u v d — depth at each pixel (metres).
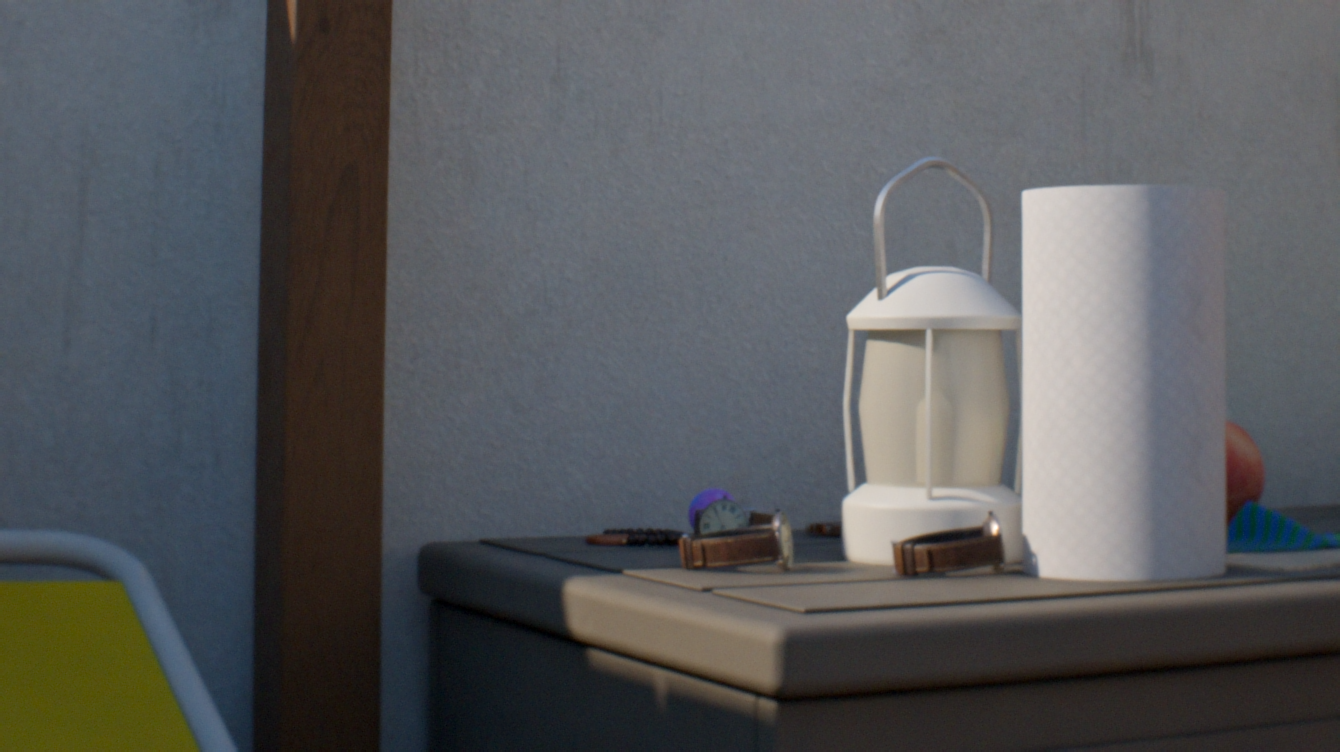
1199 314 1.430
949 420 1.523
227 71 1.692
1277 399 2.076
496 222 1.770
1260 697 1.360
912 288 1.548
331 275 1.580
